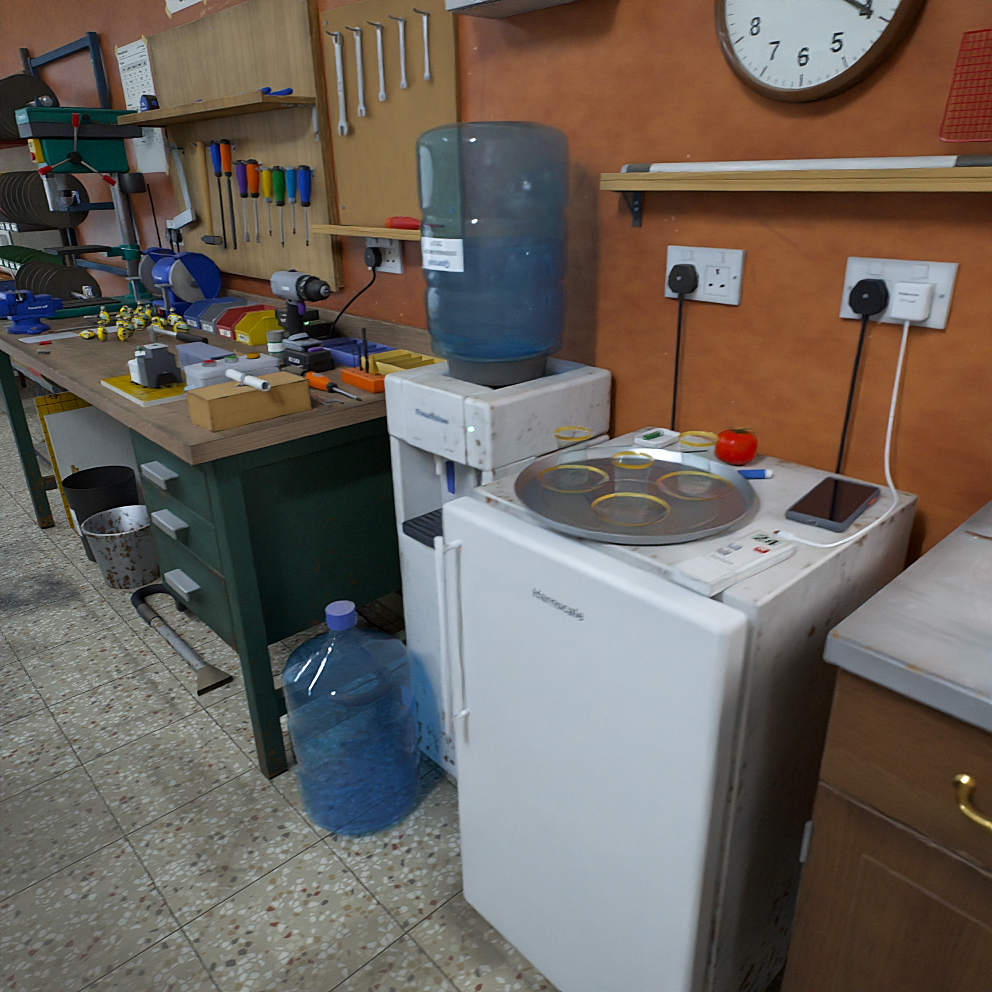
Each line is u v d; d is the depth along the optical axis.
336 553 1.803
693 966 1.015
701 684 0.850
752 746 0.941
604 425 1.532
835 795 0.847
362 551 1.853
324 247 2.126
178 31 2.394
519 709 1.126
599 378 1.482
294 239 2.232
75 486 2.842
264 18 2.029
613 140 1.382
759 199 1.215
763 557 0.904
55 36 3.263
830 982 0.929
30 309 2.480
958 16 0.962
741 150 1.214
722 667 0.827
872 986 0.880
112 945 1.415
